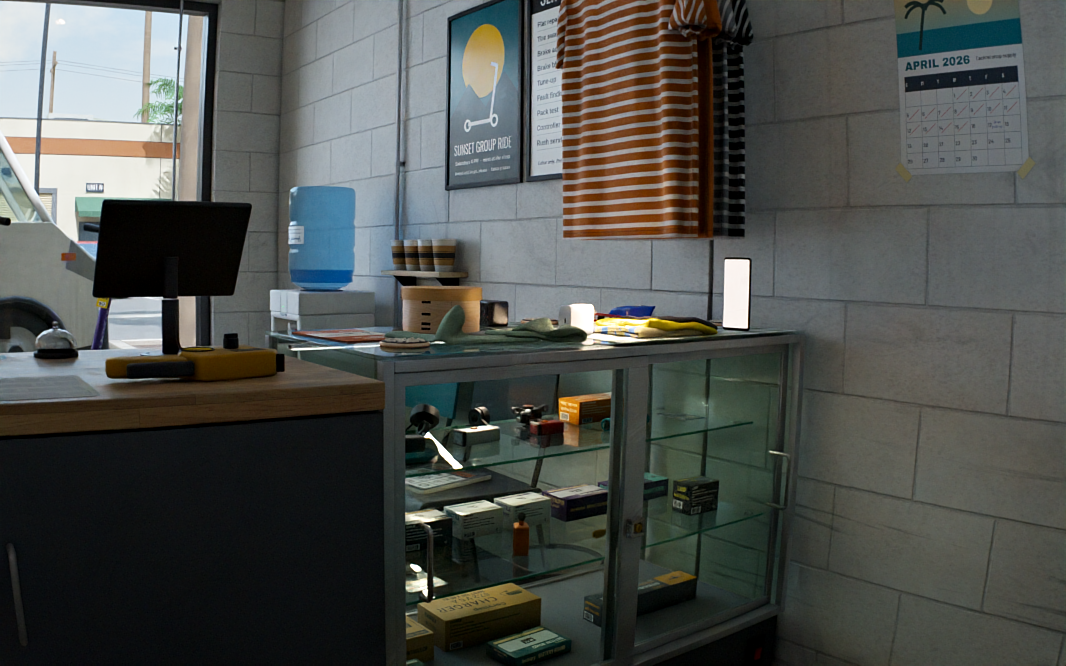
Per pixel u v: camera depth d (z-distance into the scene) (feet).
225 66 14.251
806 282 6.339
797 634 6.346
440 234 10.584
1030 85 4.754
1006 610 4.880
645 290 7.768
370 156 12.062
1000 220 5.007
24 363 4.441
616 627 5.381
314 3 13.676
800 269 6.383
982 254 5.128
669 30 6.137
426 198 10.840
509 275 9.448
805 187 6.320
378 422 4.159
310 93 13.774
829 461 6.165
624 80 6.555
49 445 3.307
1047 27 4.603
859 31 5.834
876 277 5.828
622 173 6.624
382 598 4.211
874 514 5.822
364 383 4.107
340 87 12.851
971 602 5.113
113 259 4.764
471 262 10.045
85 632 3.392
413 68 11.065
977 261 5.160
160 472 3.578
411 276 11.035
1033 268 4.817
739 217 6.390
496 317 6.251
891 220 5.711
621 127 6.609
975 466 5.161
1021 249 4.886
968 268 5.219
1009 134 4.911
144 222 4.733
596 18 6.807
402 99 11.307
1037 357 4.798
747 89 6.740
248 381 4.072
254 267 14.757
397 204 11.296
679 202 6.156
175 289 4.953
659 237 6.414
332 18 13.098
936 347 5.431
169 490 3.603
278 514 3.891
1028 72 4.756
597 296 8.297
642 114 6.435
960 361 5.276
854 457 5.982
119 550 3.481
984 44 5.004
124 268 4.833
